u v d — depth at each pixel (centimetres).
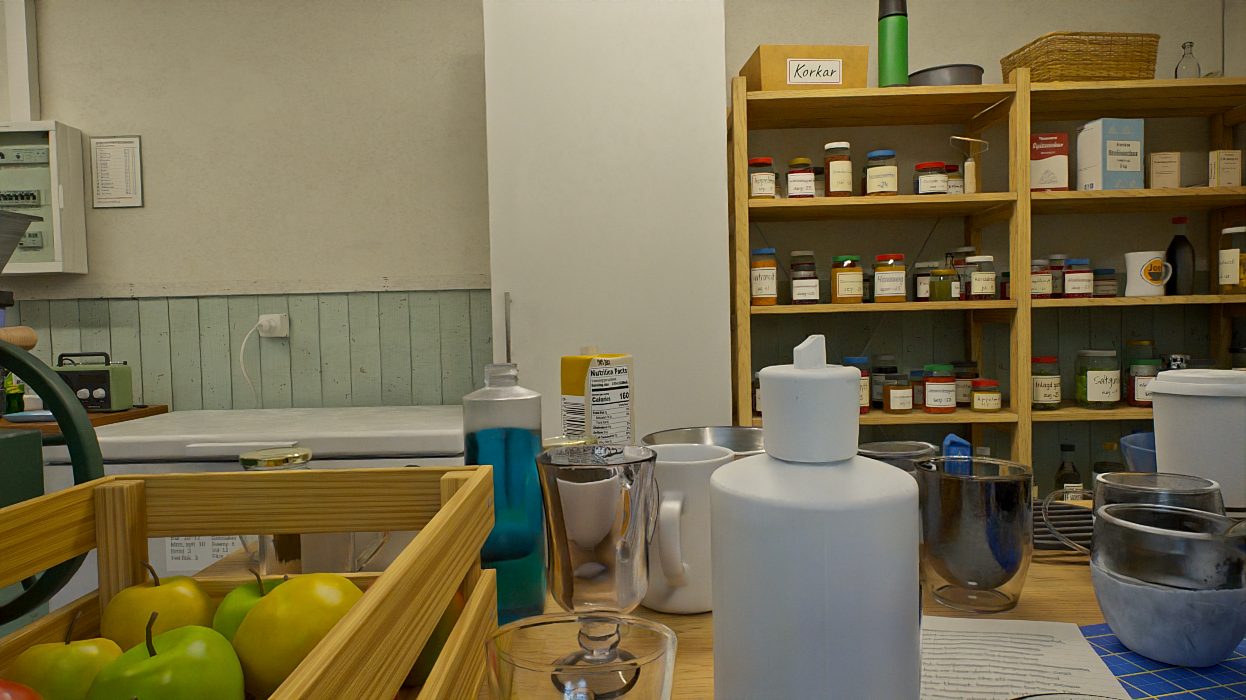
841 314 229.6
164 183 232.8
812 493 20.4
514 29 178.8
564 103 179.1
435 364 232.9
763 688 21.0
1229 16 221.9
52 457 172.5
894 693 20.7
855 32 226.6
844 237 228.9
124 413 214.0
